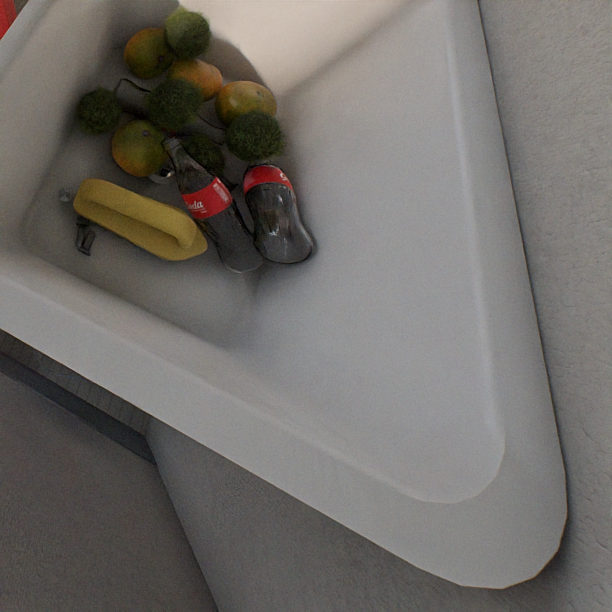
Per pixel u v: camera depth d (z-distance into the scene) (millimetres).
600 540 134
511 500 145
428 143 249
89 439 537
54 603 241
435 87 263
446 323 192
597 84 190
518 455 151
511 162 217
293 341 290
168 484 500
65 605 244
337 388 232
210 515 378
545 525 141
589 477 143
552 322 171
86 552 303
